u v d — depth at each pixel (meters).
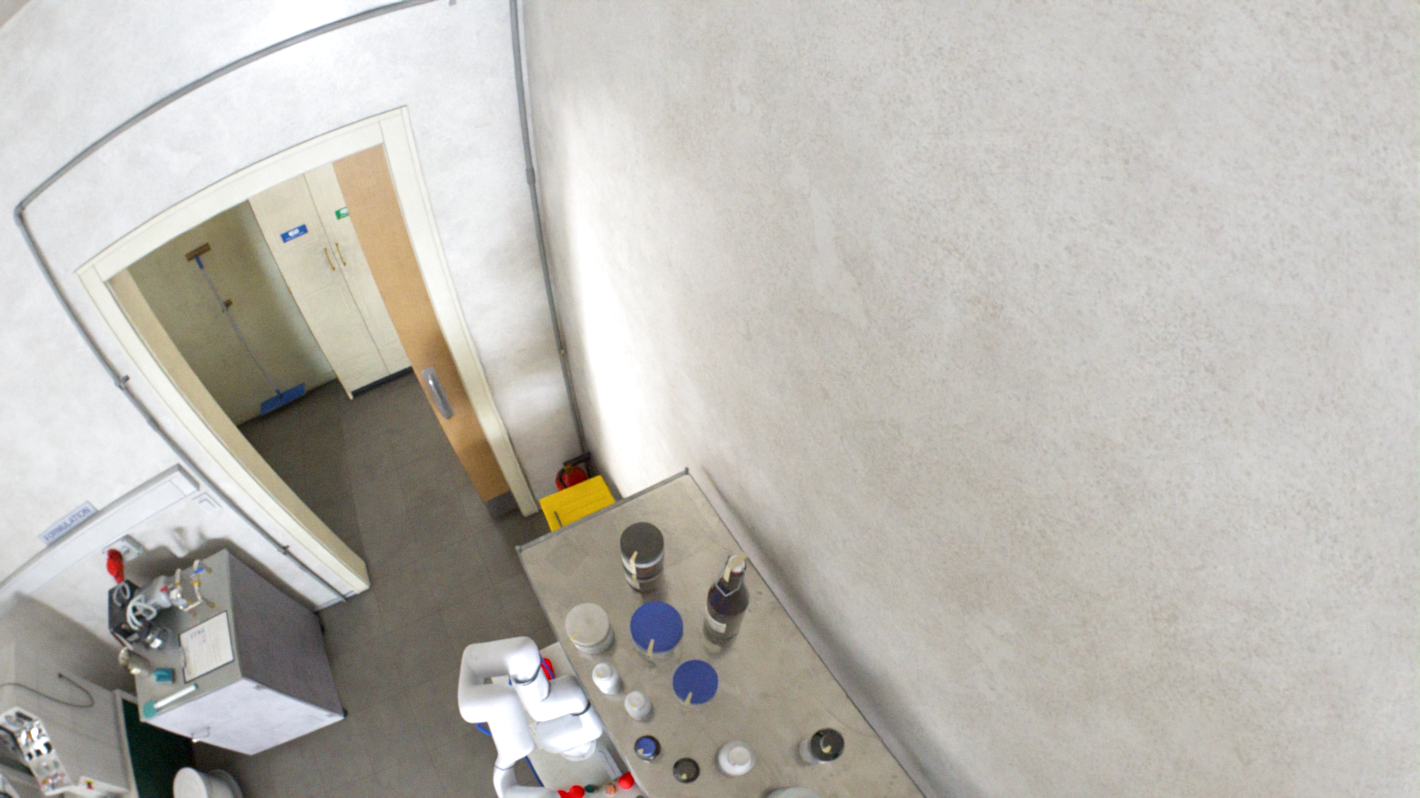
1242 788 0.293
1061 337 0.377
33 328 0.609
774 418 0.844
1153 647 0.377
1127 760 0.429
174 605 1.222
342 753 1.869
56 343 0.705
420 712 2.098
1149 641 0.380
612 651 0.949
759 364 0.817
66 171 0.498
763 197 0.637
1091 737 0.472
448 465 2.966
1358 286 0.167
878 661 0.860
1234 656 0.301
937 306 0.479
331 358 2.846
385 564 2.529
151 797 1.030
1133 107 0.252
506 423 2.275
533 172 1.505
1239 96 0.188
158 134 0.692
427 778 1.907
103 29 0.379
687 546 1.102
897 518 0.664
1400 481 0.163
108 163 0.612
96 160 0.576
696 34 0.598
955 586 0.609
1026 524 0.479
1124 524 0.378
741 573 0.781
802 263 0.628
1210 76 0.198
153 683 1.119
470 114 1.278
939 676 0.711
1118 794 0.448
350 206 1.280
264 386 2.888
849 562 0.816
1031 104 0.313
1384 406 0.168
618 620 0.988
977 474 0.515
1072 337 0.368
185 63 0.634
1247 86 0.181
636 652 0.954
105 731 0.973
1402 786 0.129
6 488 0.651
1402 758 0.137
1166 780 0.381
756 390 0.859
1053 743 0.533
